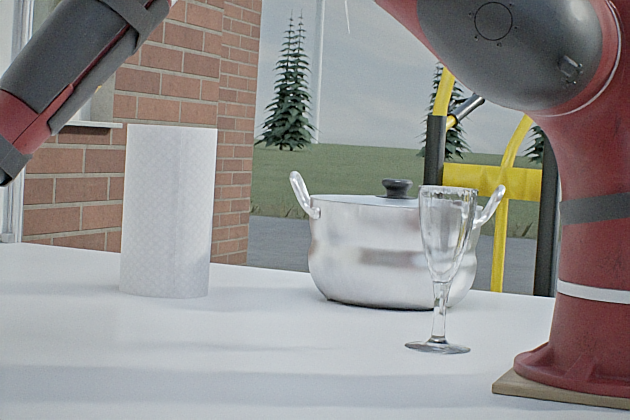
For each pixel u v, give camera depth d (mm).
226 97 5568
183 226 1565
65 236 2636
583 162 1107
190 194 1566
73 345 1183
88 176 2712
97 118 2809
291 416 941
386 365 1185
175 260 1563
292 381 1078
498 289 2421
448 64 985
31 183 2490
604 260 1075
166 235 1558
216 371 1102
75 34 1149
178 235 1562
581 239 1096
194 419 910
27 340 1192
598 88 1064
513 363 1148
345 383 1084
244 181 5849
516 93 961
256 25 5839
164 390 1005
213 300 1572
